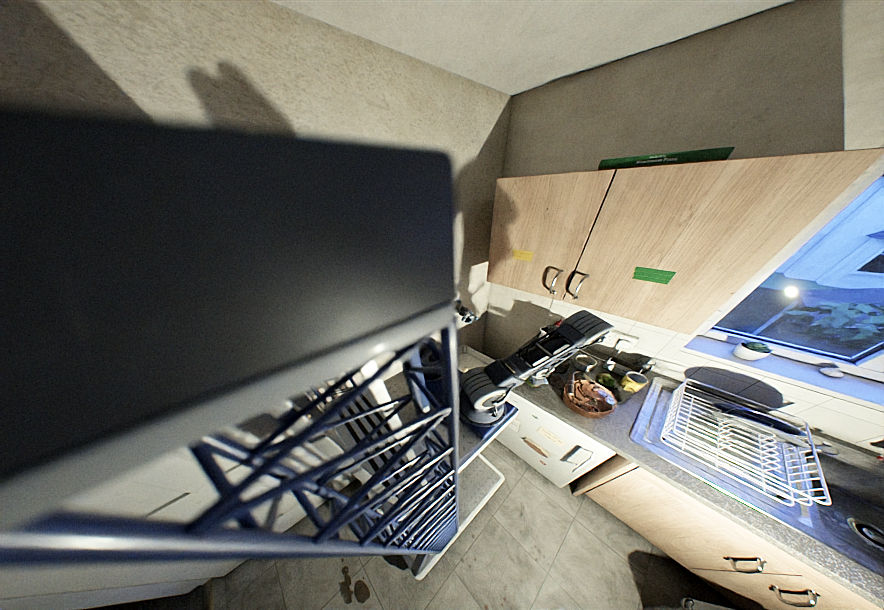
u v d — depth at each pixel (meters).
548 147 0.960
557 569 1.038
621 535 1.132
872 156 0.401
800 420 0.860
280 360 0.055
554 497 1.281
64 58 0.360
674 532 0.882
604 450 0.867
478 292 1.566
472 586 1.001
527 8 0.499
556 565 1.049
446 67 0.720
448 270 0.077
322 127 0.604
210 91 0.463
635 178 0.621
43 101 0.365
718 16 0.544
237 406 0.054
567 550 1.091
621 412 0.934
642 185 0.618
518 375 0.584
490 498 1.287
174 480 0.661
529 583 1.004
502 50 0.644
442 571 1.044
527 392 1.043
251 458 0.126
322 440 0.165
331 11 0.488
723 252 0.581
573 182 0.722
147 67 0.407
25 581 0.552
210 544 0.071
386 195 0.051
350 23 0.524
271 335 0.050
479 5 0.486
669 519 0.864
